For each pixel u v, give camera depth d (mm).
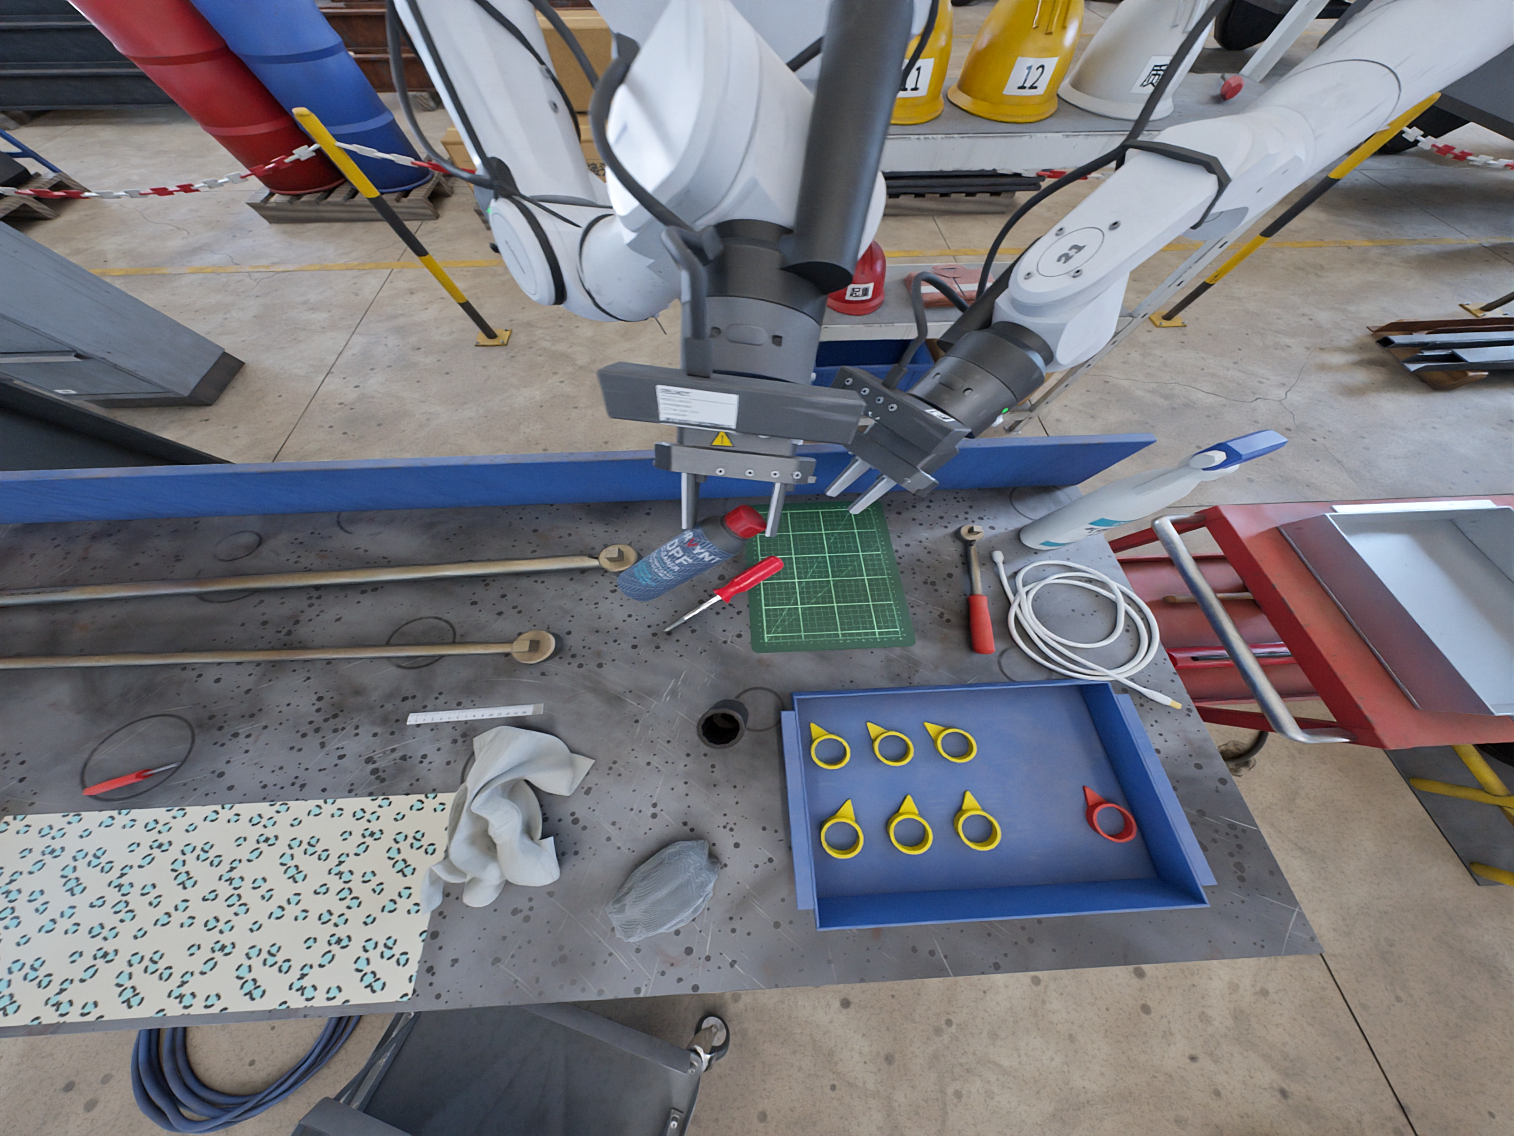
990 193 2414
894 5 122
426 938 337
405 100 268
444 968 329
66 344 1387
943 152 722
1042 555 505
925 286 1128
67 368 1491
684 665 441
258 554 503
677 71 137
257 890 351
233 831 371
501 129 254
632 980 326
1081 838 367
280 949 333
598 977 327
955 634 458
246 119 2072
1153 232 199
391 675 436
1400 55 164
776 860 362
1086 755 398
